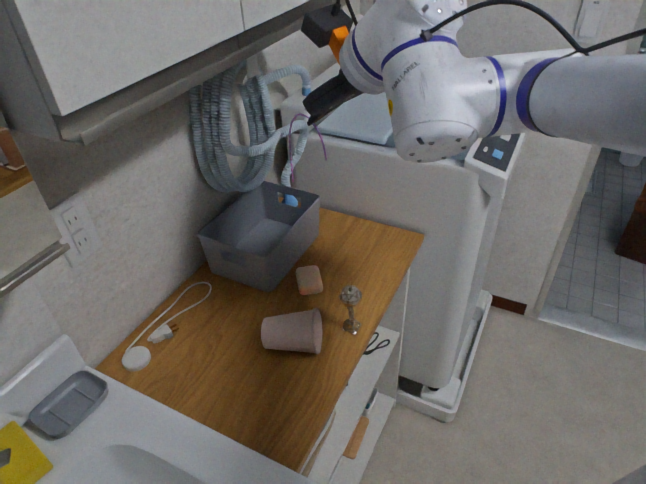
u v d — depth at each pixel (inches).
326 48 57.11
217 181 42.28
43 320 31.19
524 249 72.52
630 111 15.14
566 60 19.51
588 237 95.07
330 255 45.48
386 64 23.14
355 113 49.83
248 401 33.38
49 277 30.96
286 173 46.75
